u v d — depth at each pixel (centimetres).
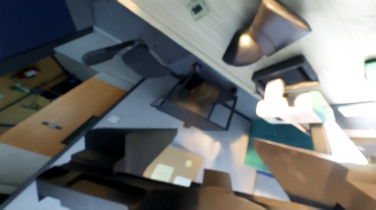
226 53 24.9
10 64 109.8
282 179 7.9
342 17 20.3
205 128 150.3
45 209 84.6
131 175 6.3
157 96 157.6
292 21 16.6
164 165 131.7
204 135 173.3
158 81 166.2
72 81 362.7
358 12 19.3
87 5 120.3
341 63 26.7
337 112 39.2
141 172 8.6
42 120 191.2
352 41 22.7
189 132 162.9
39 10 93.0
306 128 56.6
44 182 5.5
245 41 22.0
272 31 18.8
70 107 212.5
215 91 151.4
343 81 30.3
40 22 99.4
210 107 198.5
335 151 21.8
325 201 5.3
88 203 5.1
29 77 255.0
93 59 88.5
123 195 5.5
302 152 6.7
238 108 219.3
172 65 169.4
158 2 27.6
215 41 31.7
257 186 184.2
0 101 257.3
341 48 24.3
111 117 122.9
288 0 20.6
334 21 21.1
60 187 5.3
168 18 30.2
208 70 154.9
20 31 93.4
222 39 30.6
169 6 27.6
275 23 17.6
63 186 5.3
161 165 130.2
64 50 235.0
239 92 175.5
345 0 18.6
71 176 5.9
